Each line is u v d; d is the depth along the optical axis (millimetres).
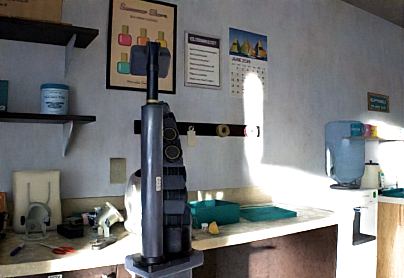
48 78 1516
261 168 2171
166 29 1833
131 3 1729
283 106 2285
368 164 2488
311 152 2421
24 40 1441
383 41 2993
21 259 964
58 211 1361
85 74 1608
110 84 1667
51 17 1314
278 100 2262
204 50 1959
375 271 2216
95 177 1624
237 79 2084
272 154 2223
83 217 1454
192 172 1908
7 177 1415
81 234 1255
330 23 2582
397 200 2205
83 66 1603
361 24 2811
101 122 1646
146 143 812
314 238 1852
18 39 1423
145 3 1770
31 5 1274
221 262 1961
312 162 2425
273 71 2245
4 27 1264
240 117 2092
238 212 1558
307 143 2401
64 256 1019
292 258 1984
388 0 2608
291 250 1994
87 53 1613
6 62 1419
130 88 1711
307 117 2407
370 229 2245
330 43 2572
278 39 2278
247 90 2123
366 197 2155
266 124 2201
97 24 1640
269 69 2227
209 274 1316
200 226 1434
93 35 1417
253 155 2139
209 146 1970
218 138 2004
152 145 811
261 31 2199
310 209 1872
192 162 1909
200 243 1252
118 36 1691
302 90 2387
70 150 1565
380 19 2984
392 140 2780
